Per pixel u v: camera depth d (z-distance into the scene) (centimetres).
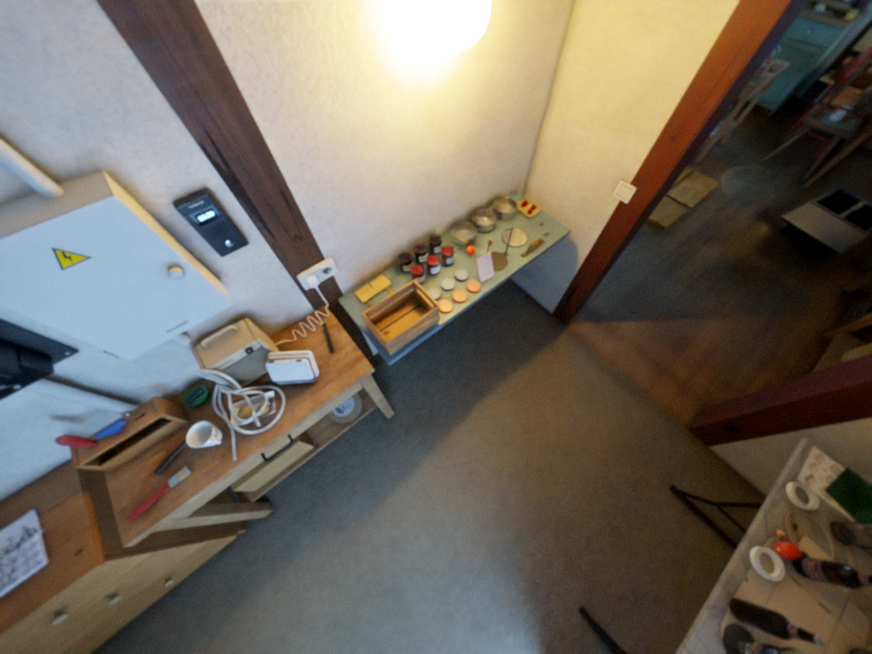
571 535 166.5
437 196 139.3
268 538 165.7
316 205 103.1
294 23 69.0
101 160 64.0
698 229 281.7
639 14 103.8
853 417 121.1
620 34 110.6
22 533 96.0
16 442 91.8
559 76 134.7
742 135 357.8
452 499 174.9
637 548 163.7
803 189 309.9
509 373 212.4
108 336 77.9
